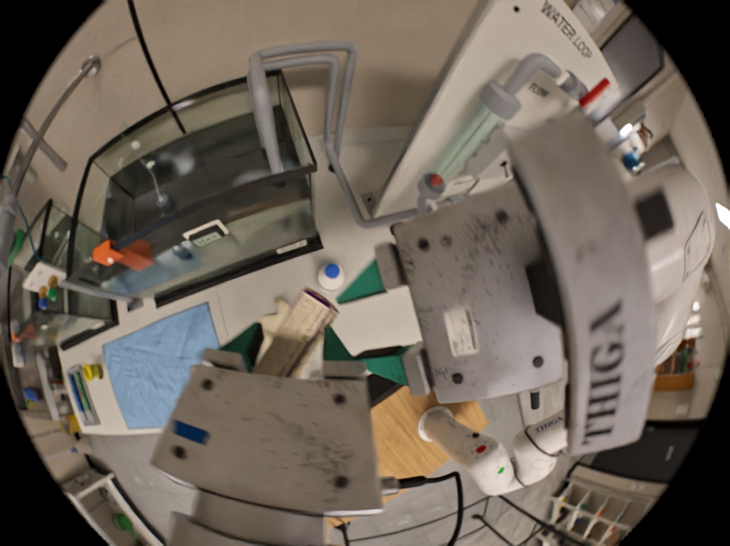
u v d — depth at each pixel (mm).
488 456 298
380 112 587
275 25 227
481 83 196
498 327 95
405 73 451
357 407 100
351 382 114
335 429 87
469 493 1097
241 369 122
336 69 312
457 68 170
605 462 900
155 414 364
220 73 276
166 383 402
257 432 78
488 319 98
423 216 116
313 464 69
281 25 232
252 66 205
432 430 506
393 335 561
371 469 70
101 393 306
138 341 406
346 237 600
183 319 460
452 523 986
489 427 1276
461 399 102
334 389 109
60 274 139
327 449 77
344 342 534
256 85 194
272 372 146
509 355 91
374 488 61
